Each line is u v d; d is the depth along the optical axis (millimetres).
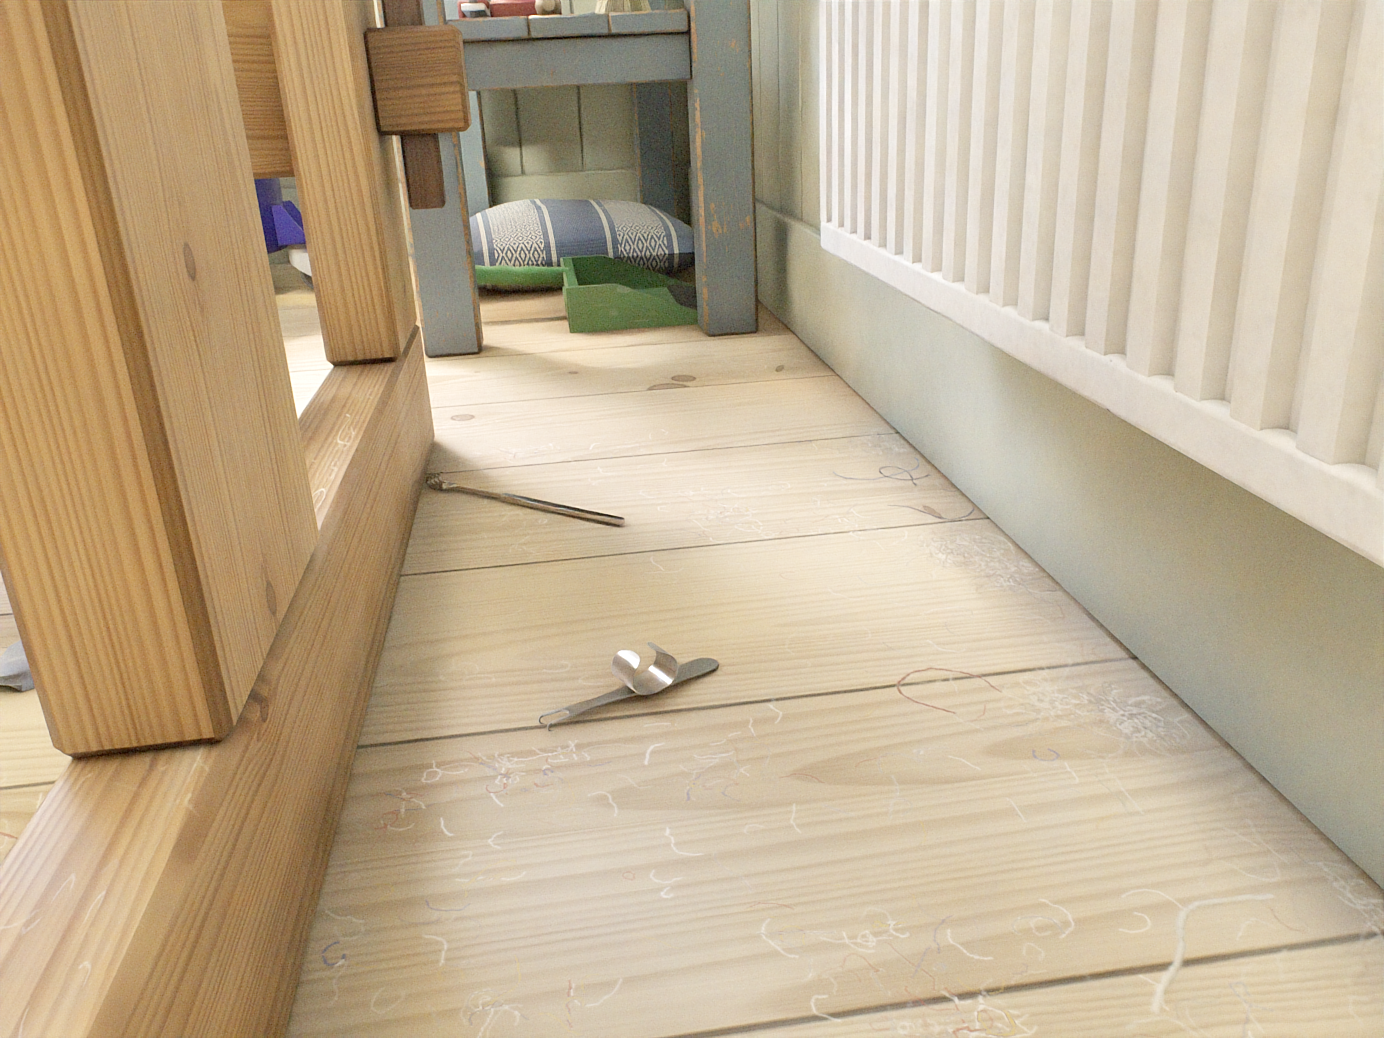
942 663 496
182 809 268
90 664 278
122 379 254
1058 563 557
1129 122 302
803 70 1009
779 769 427
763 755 436
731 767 429
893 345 792
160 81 284
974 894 358
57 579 269
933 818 395
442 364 1064
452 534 663
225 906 274
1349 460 231
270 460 356
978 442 649
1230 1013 310
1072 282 342
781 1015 316
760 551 619
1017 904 353
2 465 257
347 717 434
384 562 555
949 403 690
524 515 687
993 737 440
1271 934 336
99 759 289
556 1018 319
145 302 258
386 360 689
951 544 617
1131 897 354
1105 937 338
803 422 840
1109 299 320
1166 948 333
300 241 1443
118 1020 211
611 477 744
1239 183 259
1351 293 223
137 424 258
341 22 617
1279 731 392
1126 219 310
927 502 677
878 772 422
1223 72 257
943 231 455
